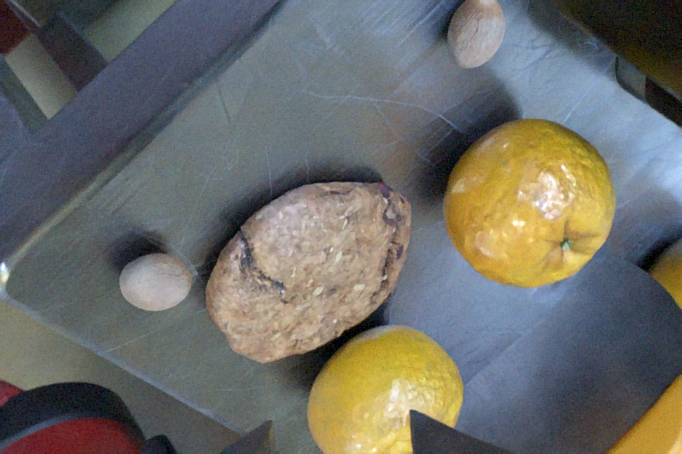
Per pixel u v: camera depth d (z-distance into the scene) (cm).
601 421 51.1
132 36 106.1
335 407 42.5
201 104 32.8
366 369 42.3
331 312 40.4
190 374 40.8
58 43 102.3
